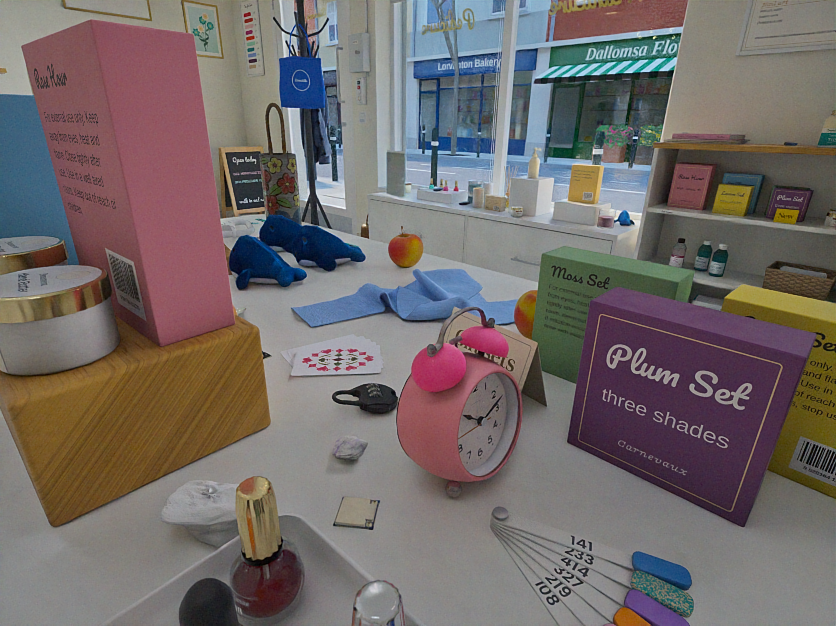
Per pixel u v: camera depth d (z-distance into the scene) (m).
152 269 0.298
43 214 0.421
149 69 0.268
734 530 0.291
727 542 0.283
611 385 0.330
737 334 0.274
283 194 0.976
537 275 2.601
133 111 0.268
